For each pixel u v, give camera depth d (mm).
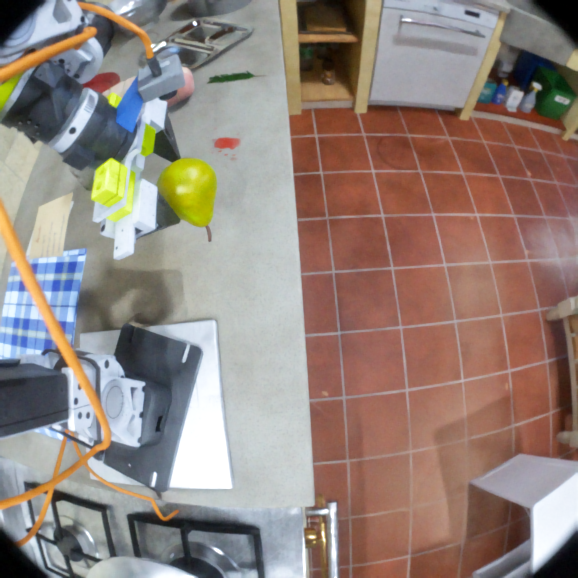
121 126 232
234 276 479
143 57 676
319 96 1648
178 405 402
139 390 332
